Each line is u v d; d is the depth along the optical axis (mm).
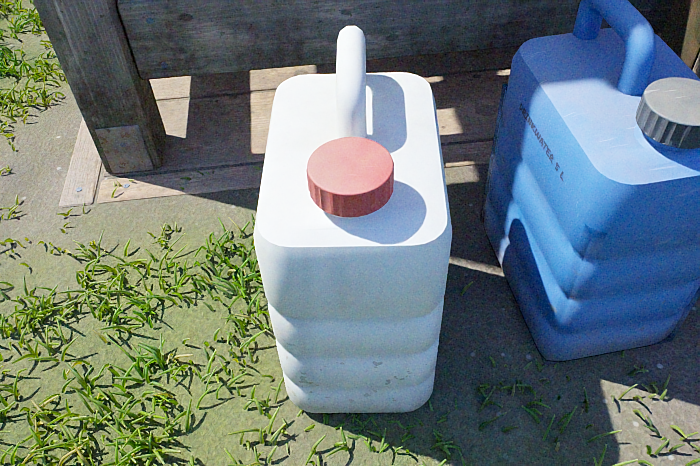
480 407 569
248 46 714
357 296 435
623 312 544
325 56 735
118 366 603
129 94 718
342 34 473
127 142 761
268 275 429
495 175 638
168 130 852
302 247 404
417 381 523
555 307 547
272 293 443
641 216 451
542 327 579
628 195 435
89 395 577
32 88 912
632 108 478
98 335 627
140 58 710
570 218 485
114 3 666
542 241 546
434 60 941
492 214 668
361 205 389
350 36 466
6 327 630
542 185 527
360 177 391
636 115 449
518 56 543
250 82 919
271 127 484
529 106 528
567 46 538
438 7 706
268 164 455
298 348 486
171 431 568
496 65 928
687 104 429
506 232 631
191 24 687
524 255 593
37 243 713
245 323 643
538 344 597
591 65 518
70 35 658
